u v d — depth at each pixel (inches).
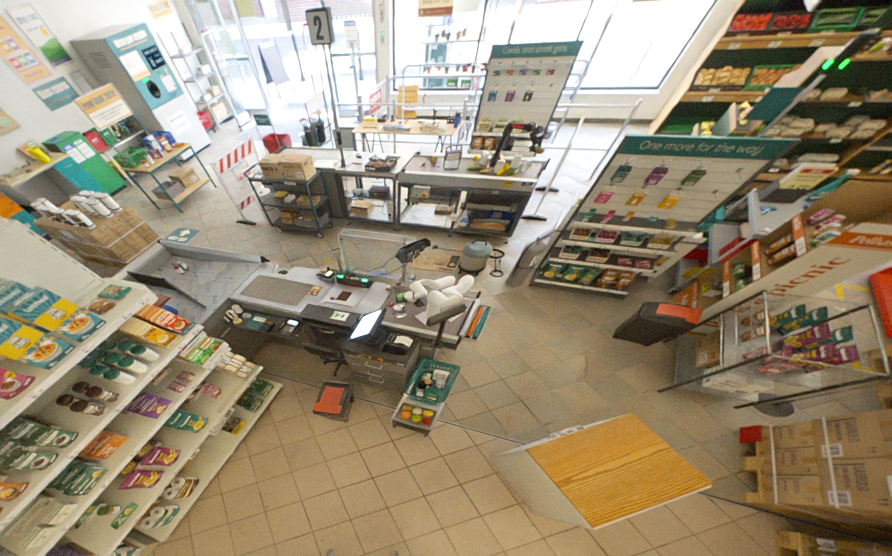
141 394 76.19
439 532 89.71
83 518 76.60
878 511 62.18
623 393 105.61
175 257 126.35
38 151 177.86
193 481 96.08
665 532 83.93
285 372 125.39
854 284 118.41
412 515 92.81
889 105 107.61
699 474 64.48
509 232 145.20
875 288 114.19
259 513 97.90
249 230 181.79
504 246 150.82
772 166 133.11
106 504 80.18
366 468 101.63
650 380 107.01
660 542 82.90
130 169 175.70
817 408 96.39
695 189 89.46
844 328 77.61
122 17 196.12
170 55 226.31
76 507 67.73
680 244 110.21
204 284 111.81
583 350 115.99
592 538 85.00
